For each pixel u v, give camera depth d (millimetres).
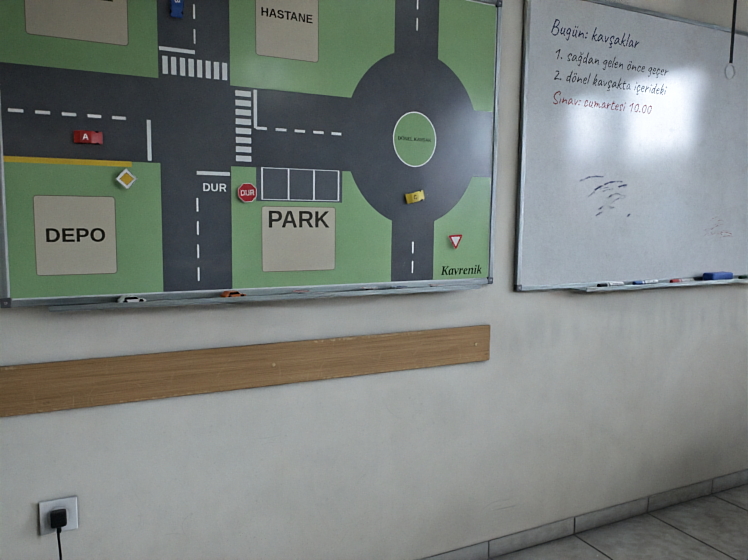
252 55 1618
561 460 2279
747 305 2680
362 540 1932
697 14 2364
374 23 1761
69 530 1548
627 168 2260
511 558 2171
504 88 2001
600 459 2370
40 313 1472
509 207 2058
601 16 2133
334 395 1839
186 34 1540
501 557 2176
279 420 1769
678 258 2431
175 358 1606
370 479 1923
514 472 2183
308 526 1844
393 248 1861
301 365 1765
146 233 1545
